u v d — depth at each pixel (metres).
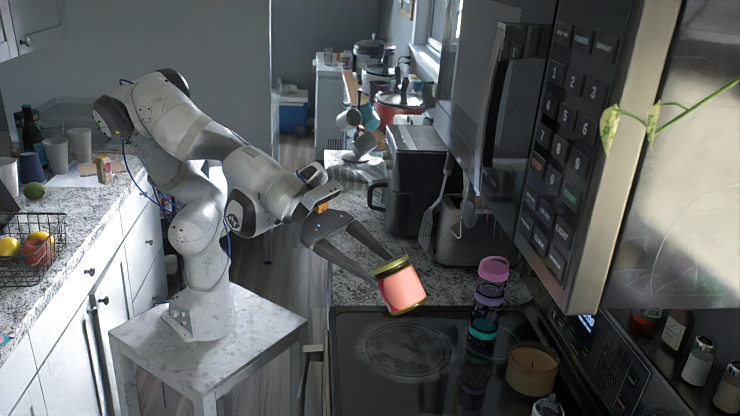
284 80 6.061
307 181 1.047
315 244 0.988
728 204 0.591
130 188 2.158
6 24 1.855
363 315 1.467
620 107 0.533
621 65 0.524
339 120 2.465
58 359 1.633
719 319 0.980
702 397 0.885
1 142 2.181
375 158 2.608
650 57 0.516
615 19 0.532
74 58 2.834
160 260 2.747
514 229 0.789
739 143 0.562
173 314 1.537
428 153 1.750
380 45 3.801
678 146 0.557
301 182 1.040
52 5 2.200
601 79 0.555
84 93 2.910
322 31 5.886
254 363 1.488
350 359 1.305
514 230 0.790
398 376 1.262
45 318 1.548
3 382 1.338
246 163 1.066
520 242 0.766
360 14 5.851
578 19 0.605
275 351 1.552
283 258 3.542
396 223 1.845
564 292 0.633
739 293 0.643
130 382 1.609
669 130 0.548
